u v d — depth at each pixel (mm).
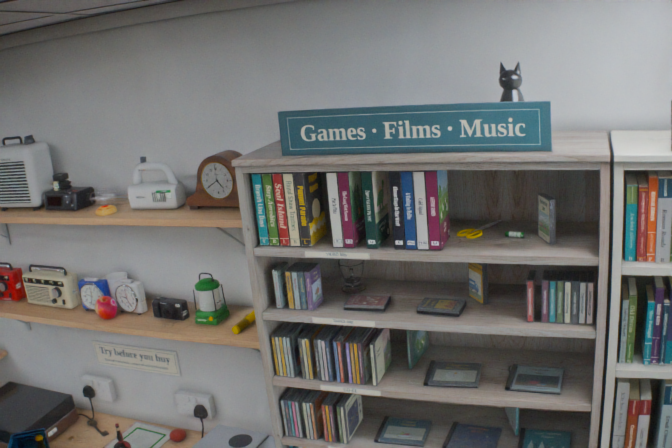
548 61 1679
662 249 1437
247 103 2001
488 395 1675
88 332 2511
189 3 1958
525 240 1629
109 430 2486
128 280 2196
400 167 1563
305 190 1691
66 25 2133
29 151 2131
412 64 1803
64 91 2225
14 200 2189
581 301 1541
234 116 2028
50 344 2614
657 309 1485
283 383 1860
